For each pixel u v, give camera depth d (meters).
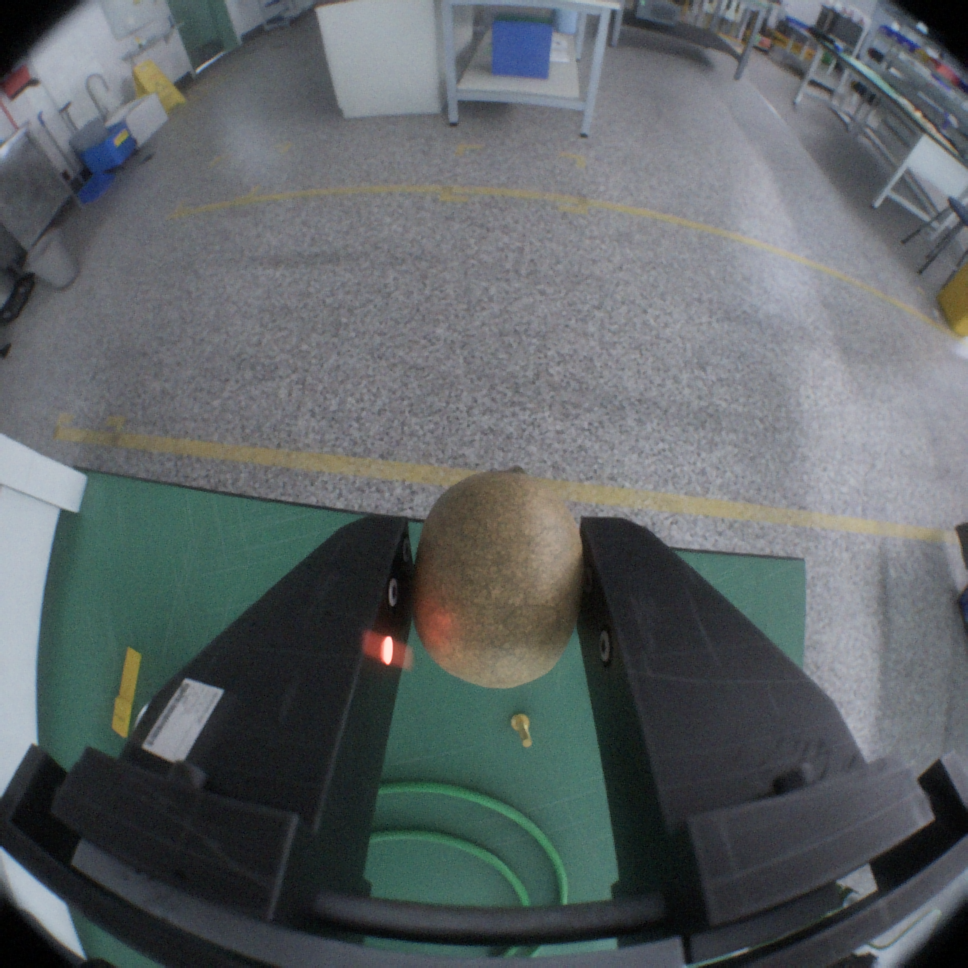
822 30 2.008
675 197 1.541
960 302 1.322
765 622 0.296
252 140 1.747
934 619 1.001
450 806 0.258
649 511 1.126
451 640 0.079
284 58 2.289
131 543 0.310
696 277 1.387
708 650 0.062
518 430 1.191
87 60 1.144
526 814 0.256
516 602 0.076
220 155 1.720
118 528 0.314
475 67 1.585
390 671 0.079
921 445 1.208
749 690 0.054
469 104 1.783
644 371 1.255
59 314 1.402
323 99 1.877
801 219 1.575
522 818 0.249
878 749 0.881
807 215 1.594
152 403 1.225
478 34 2.287
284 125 1.781
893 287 1.486
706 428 1.201
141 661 0.280
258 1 2.310
